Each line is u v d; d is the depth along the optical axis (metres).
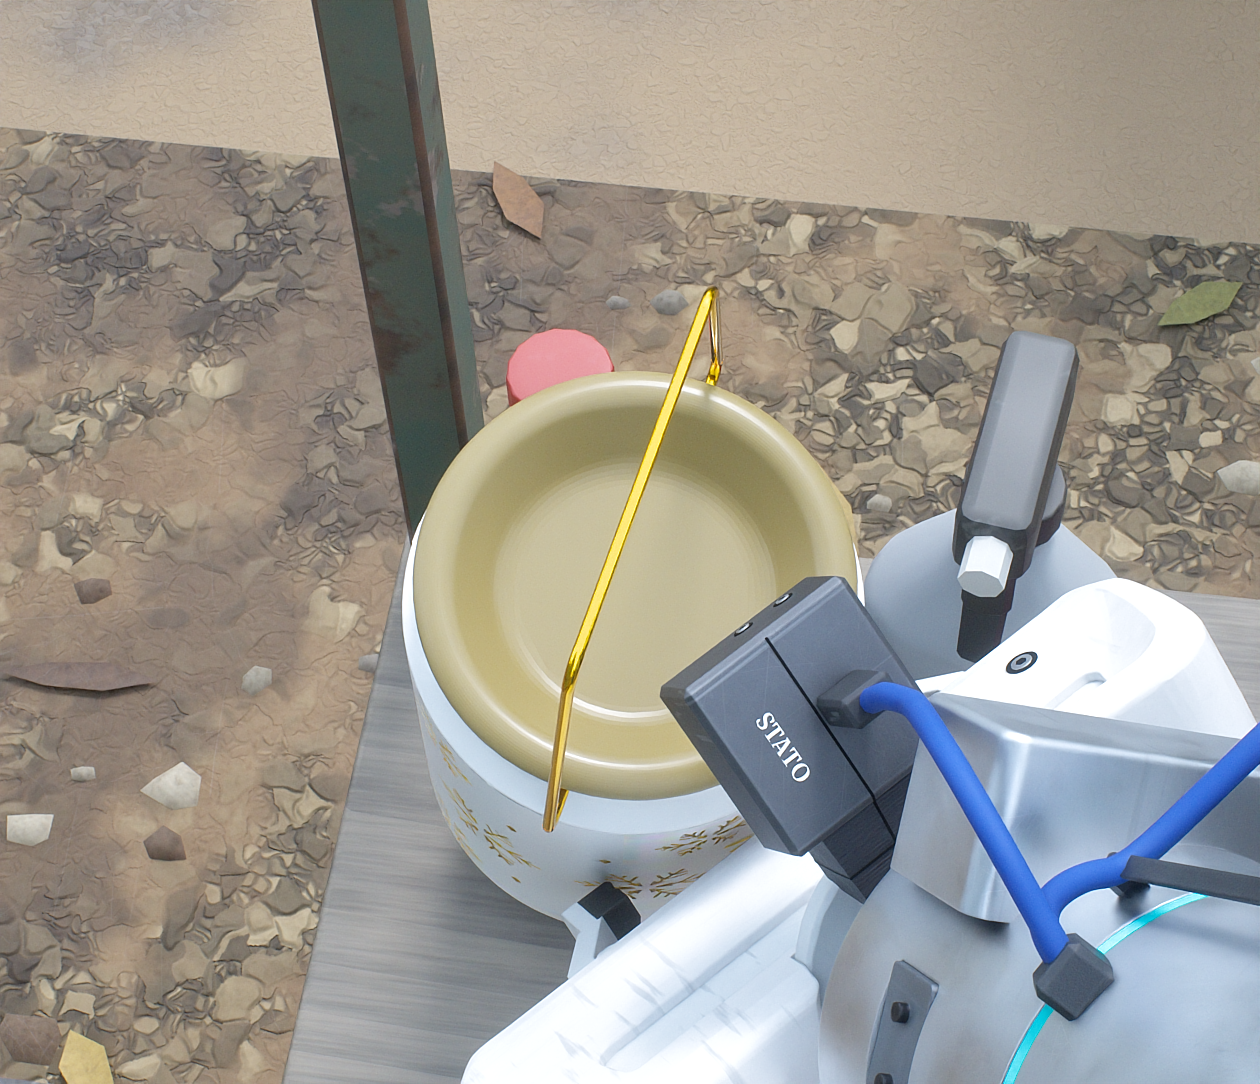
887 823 0.593
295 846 1.976
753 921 0.642
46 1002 1.918
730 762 0.580
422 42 0.909
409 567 0.679
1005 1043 0.511
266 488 2.141
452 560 0.659
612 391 0.672
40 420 2.181
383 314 1.007
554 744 0.607
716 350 0.666
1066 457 2.135
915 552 0.940
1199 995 0.482
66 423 2.179
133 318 2.233
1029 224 2.257
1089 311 2.209
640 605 0.670
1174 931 0.503
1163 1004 0.486
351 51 0.895
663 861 0.692
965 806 0.506
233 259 2.262
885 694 0.549
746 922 0.644
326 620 2.076
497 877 0.765
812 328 2.208
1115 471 2.127
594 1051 0.631
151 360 2.210
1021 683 0.670
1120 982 0.498
